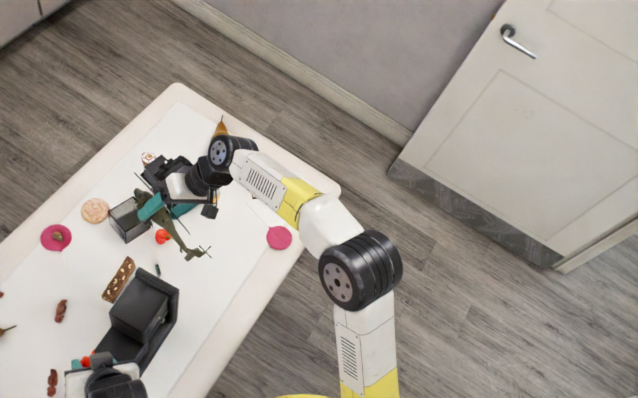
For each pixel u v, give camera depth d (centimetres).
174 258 150.5
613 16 168.6
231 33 289.1
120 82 261.2
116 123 249.7
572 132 205.6
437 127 235.1
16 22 242.3
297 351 219.7
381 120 280.1
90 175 156.2
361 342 86.2
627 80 181.2
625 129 194.4
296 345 220.8
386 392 92.5
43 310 135.4
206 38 288.6
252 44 287.1
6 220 215.5
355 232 86.3
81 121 245.6
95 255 145.4
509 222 256.9
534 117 208.7
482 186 248.1
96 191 154.3
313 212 86.5
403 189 273.0
